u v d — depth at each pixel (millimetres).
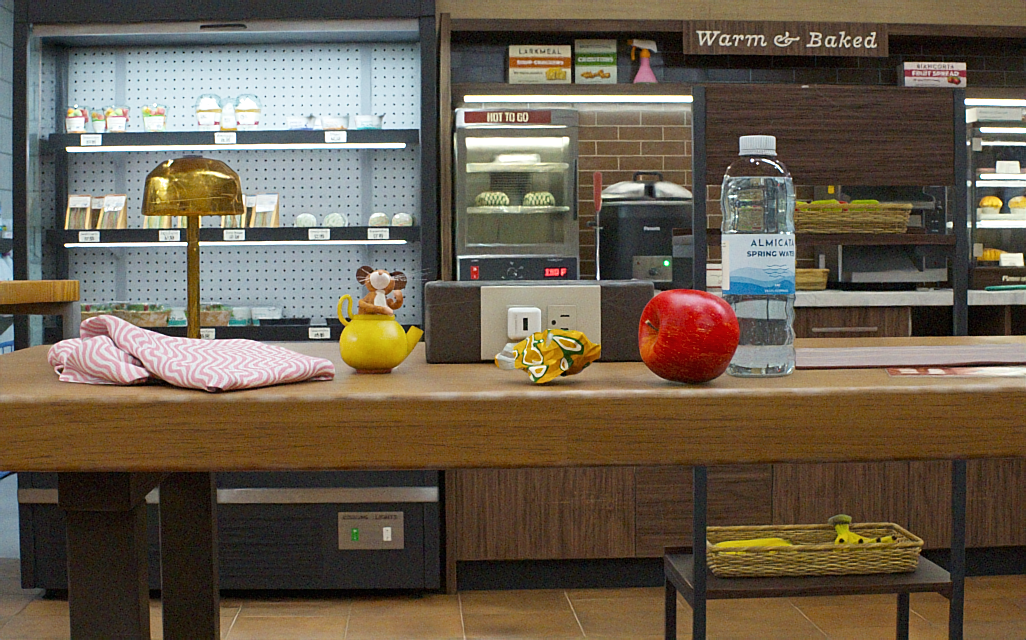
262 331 5486
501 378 1530
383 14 5257
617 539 5461
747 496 5481
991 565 5594
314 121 5608
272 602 5300
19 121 5204
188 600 2009
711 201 6081
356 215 5916
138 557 1472
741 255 1506
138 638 1470
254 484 5282
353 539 5294
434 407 1379
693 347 1410
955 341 2087
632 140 6060
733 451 1393
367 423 1376
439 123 6037
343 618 5068
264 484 5284
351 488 5281
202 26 5238
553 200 5751
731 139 3638
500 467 1385
